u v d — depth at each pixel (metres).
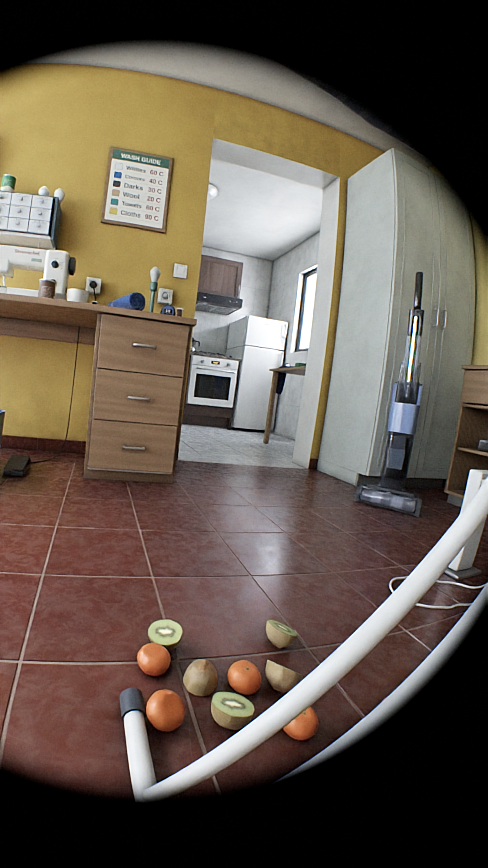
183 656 0.532
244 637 0.590
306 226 3.509
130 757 0.329
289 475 1.988
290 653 0.551
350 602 0.717
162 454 1.491
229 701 0.410
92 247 1.852
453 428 1.871
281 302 4.353
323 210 2.227
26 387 1.889
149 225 1.874
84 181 1.796
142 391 1.442
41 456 1.801
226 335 4.659
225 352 4.686
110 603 0.657
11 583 0.677
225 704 0.402
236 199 3.193
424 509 1.497
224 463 2.145
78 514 1.087
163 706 0.390
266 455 2.609
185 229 1.923
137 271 1.910
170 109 1.812
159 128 1.819
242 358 4.101
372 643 0.269
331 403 2.155
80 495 1.267
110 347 1.397
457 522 0.286
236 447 2.847
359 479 1.865
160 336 1.425
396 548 1.031
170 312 1.502
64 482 1.402
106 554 0.852
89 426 1.442
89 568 0.777
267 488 1.649
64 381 1.919
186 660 0.525
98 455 1.445
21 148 1.712
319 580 0.812
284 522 1.206
